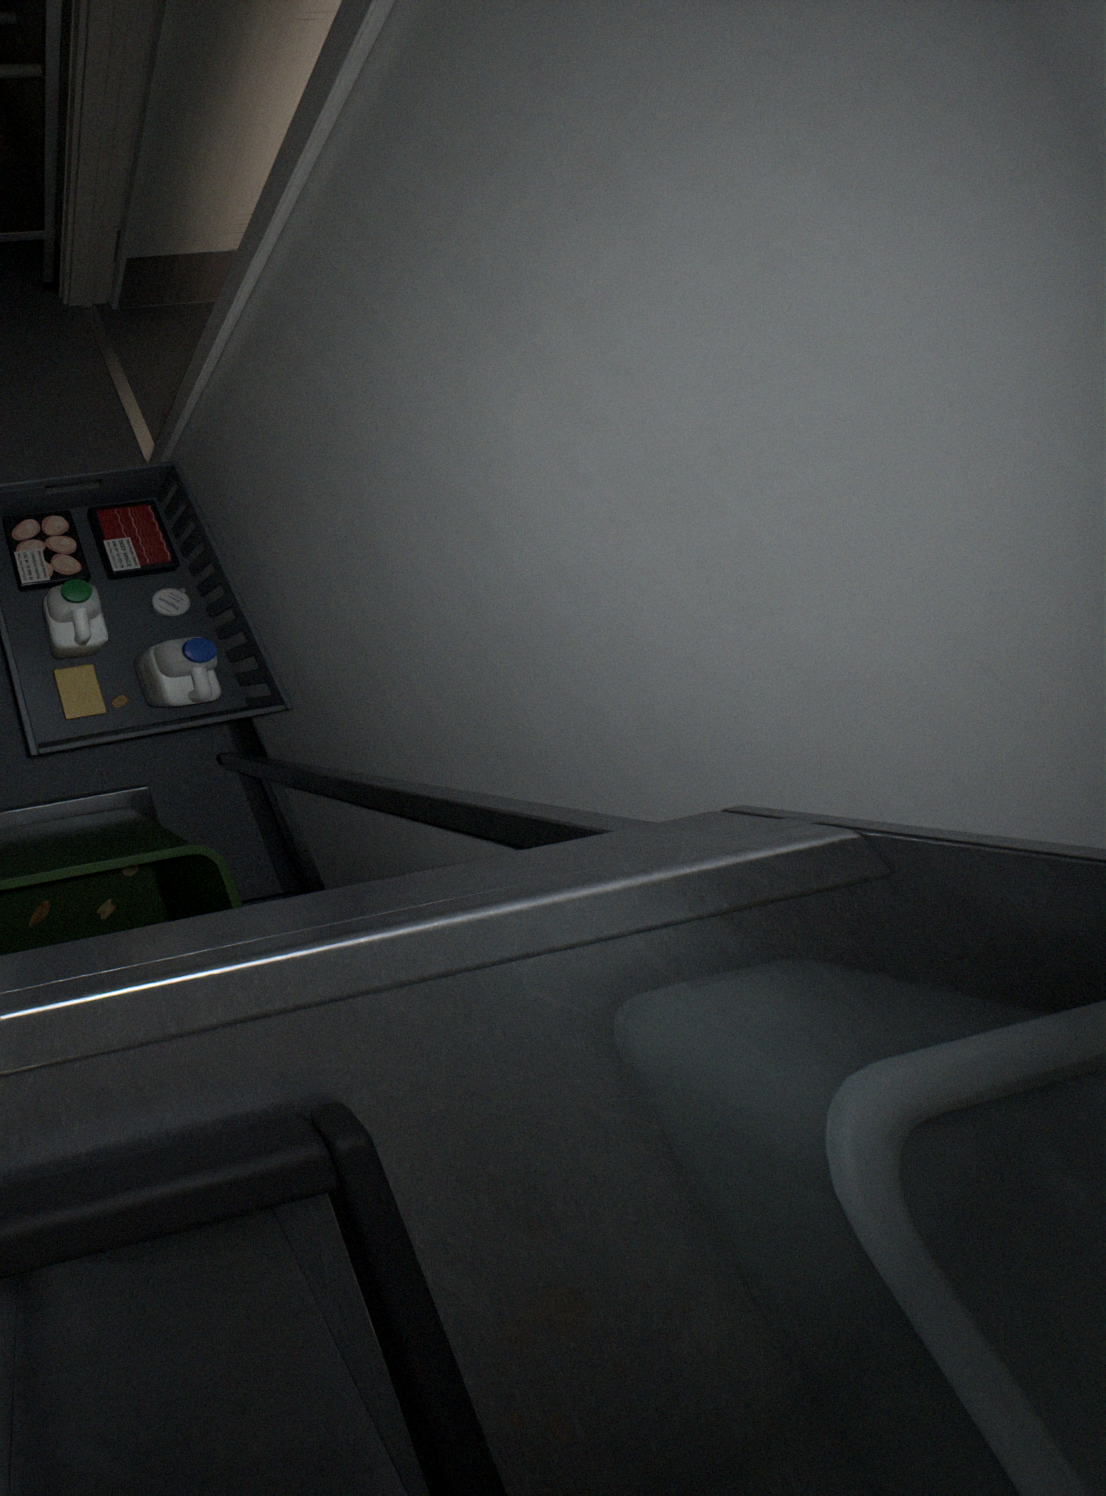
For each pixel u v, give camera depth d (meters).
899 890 0.251
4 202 1.572
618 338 0.323
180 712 0.909
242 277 0.662
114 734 0.750
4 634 0.809
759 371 0.270
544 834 0.377
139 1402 0.240
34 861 0.661
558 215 0.339
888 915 0.255
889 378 0.232
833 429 0.251
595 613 0.372
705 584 0.310
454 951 0.230
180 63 1.061
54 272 1.759
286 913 0.265
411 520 0.516
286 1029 0.228
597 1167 0.211
